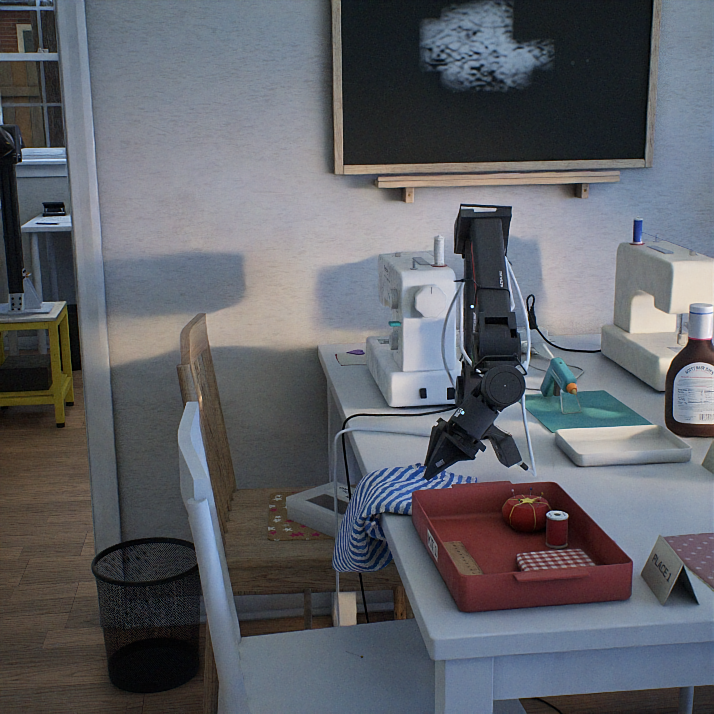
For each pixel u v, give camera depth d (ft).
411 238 9.074
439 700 4.439
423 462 6.175
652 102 8.963
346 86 8.670
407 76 8.709
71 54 8.394
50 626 9.552
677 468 6.030
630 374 8.021
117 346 8.992
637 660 4.471
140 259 8.852
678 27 8.937
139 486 9.287
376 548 5.744
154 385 9.103
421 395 7.152
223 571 5.982
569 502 5.171
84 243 8.731
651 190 9.223
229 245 8.910
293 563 7.237
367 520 5.450
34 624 9.593
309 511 7.644
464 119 8.840
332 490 7.927
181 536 9.434
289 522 7.788
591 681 4.468
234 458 9.330
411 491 5.576
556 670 4.437
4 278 18.037
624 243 8.223
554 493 5.371
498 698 4.435
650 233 9.308
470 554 4.919
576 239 9.243
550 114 8.913
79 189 8.633
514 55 8.762
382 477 5.720
